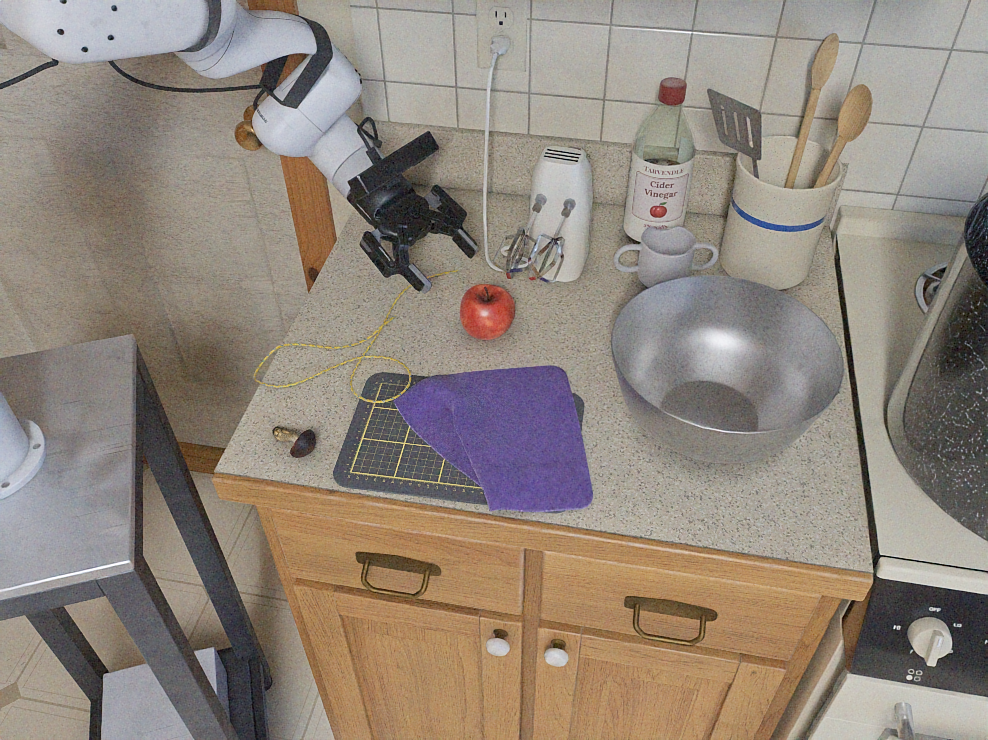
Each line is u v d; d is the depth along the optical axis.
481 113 1.300
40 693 1.757
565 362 1.107
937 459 0.896
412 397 1.046
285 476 0.983
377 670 1.297
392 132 1.335
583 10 1.165
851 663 0.944
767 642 1.036
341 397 1.068
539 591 1.094
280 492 0.973
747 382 1.061
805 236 1.138
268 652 1.815
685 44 1.171
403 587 1.109
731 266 1.210
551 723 1.307
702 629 1.006
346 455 0.999
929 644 0.890
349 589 1.158
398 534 1.025
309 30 0.973
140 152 1.603
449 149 1.336
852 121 1.024
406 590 1.113
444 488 0.965
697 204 1.321
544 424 1.027
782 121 1.220
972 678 0.922
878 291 1.189
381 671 1.296
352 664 1.301
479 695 1.305
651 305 1.044
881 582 0.900
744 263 1.186
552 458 0.990
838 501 0.952
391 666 1.278
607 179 1.320
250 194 1.618
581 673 1.196
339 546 1.069
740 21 1.136
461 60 1.248
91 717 1.581
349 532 1.043
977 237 0.937
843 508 0.945
